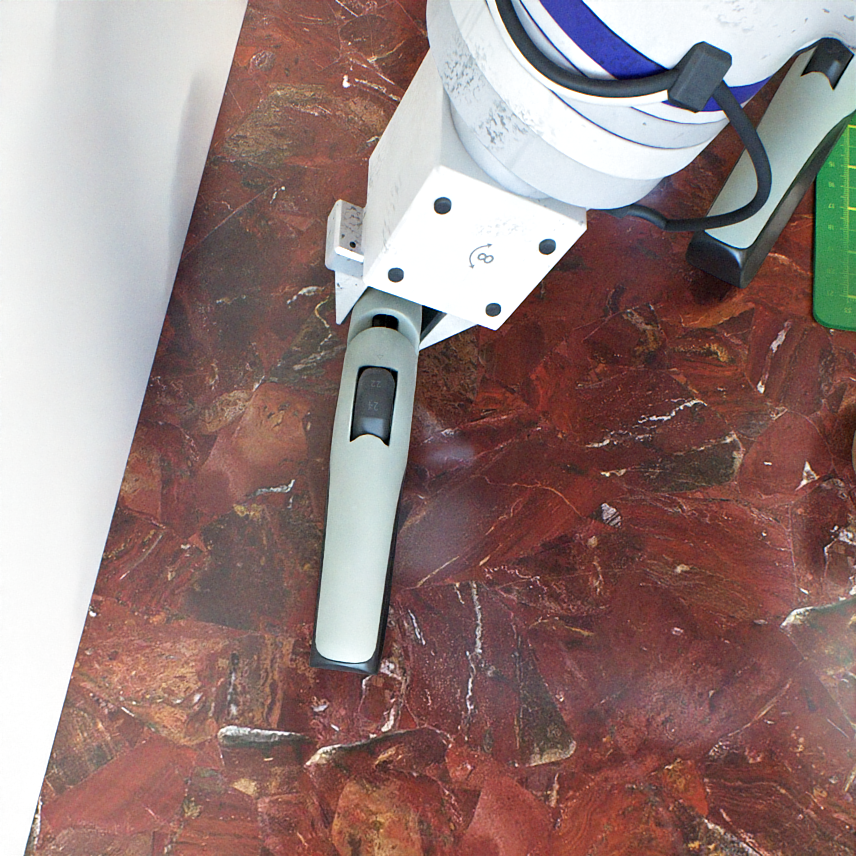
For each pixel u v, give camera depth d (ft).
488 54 0.881
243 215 1.572
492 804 1.271
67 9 0.985
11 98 0.896
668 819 1.263
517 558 1.380
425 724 1.305
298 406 1.460
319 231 1.561
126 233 1.271
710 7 0.769
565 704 1.312
